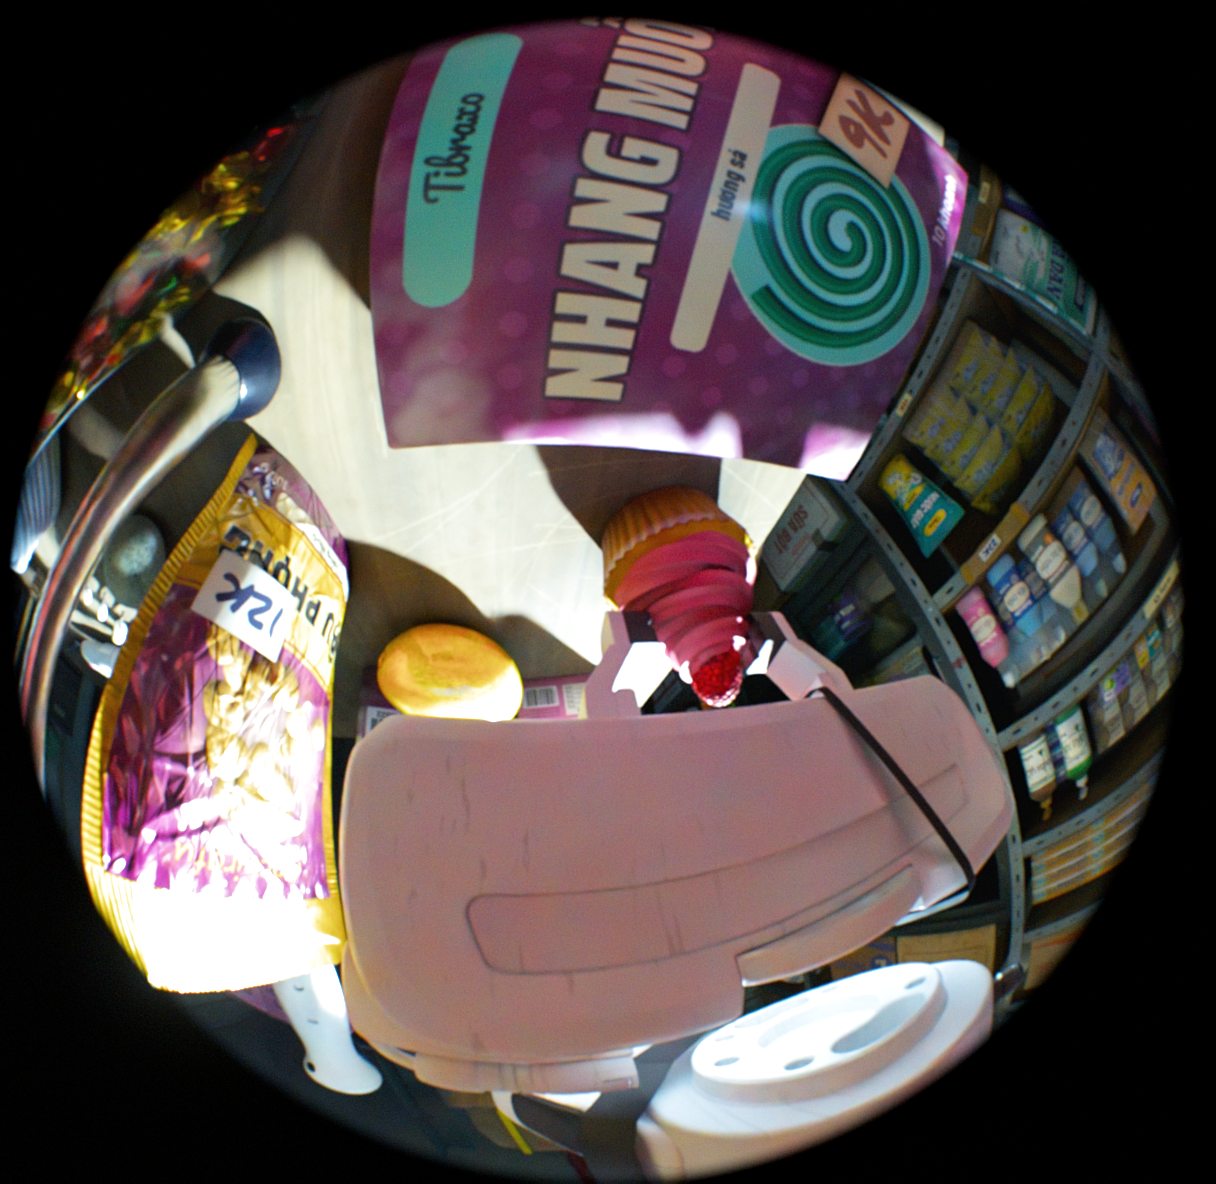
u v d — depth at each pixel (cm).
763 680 154.5
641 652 11.4
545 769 6.8
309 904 6.5
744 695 145.4
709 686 12.2
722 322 5.5
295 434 8.6
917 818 6.2
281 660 7.8
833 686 10.4
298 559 9.2
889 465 76.1
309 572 9.7
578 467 12.7
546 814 6.1
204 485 8.1
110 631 9.8
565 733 7.5
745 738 7.8
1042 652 35.0
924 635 69.1
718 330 5.6
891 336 5.4
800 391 6.9
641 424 7.3
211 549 6.0
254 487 7.7
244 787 5.4
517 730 7.4
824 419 7.6
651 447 7.9
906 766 7.2
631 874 5.4
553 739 7.3
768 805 6.6
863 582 111.4
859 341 5.6
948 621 69.8
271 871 5.3
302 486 9.8
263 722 6.7
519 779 6.5
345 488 10.9
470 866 5.1
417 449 10.6
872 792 6.7
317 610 9.9
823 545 108.9
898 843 5.7
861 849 5.8
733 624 12.0
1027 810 35.4
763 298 5.0
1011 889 22.0
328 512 11.5
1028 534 37.6
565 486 13.3
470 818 5.8
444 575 15.8
